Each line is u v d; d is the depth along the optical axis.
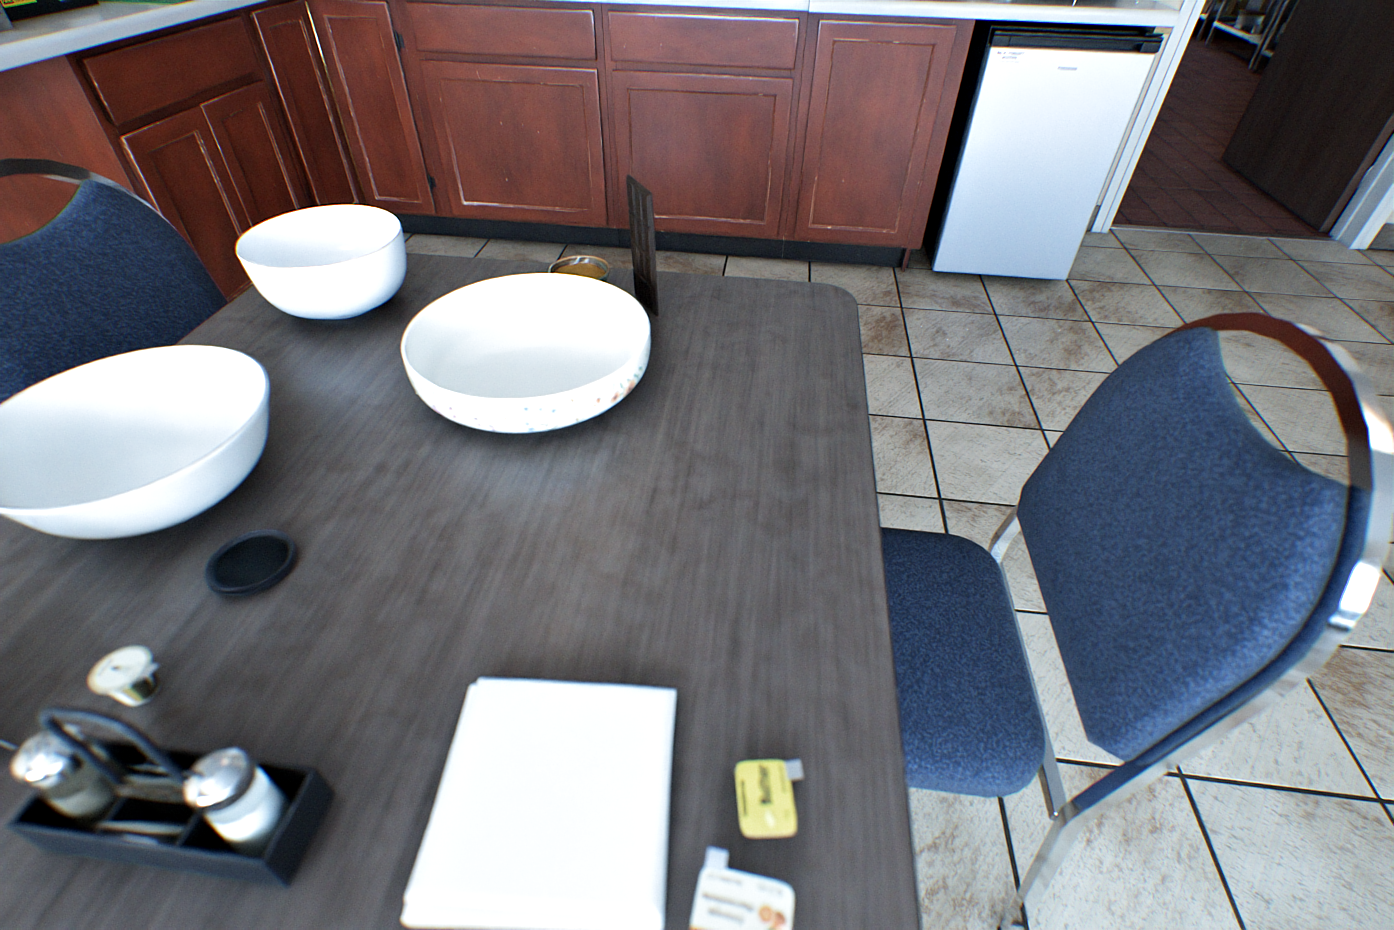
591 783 0.464
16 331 0.875
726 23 2.228
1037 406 2.079
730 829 0.456
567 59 2.373
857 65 2.266
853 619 0.584
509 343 0.882
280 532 0.632
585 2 2.256
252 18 2.130
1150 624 0.676
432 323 0.844
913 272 2.738
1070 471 0.870
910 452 1.907
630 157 2.543
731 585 0.608
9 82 1.660
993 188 2.438
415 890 0.415
